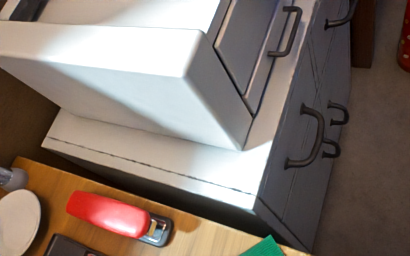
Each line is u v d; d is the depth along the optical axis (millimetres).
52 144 623
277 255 371
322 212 1082
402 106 1128
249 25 412
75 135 611
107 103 475
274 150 483
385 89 1173
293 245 729
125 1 421
